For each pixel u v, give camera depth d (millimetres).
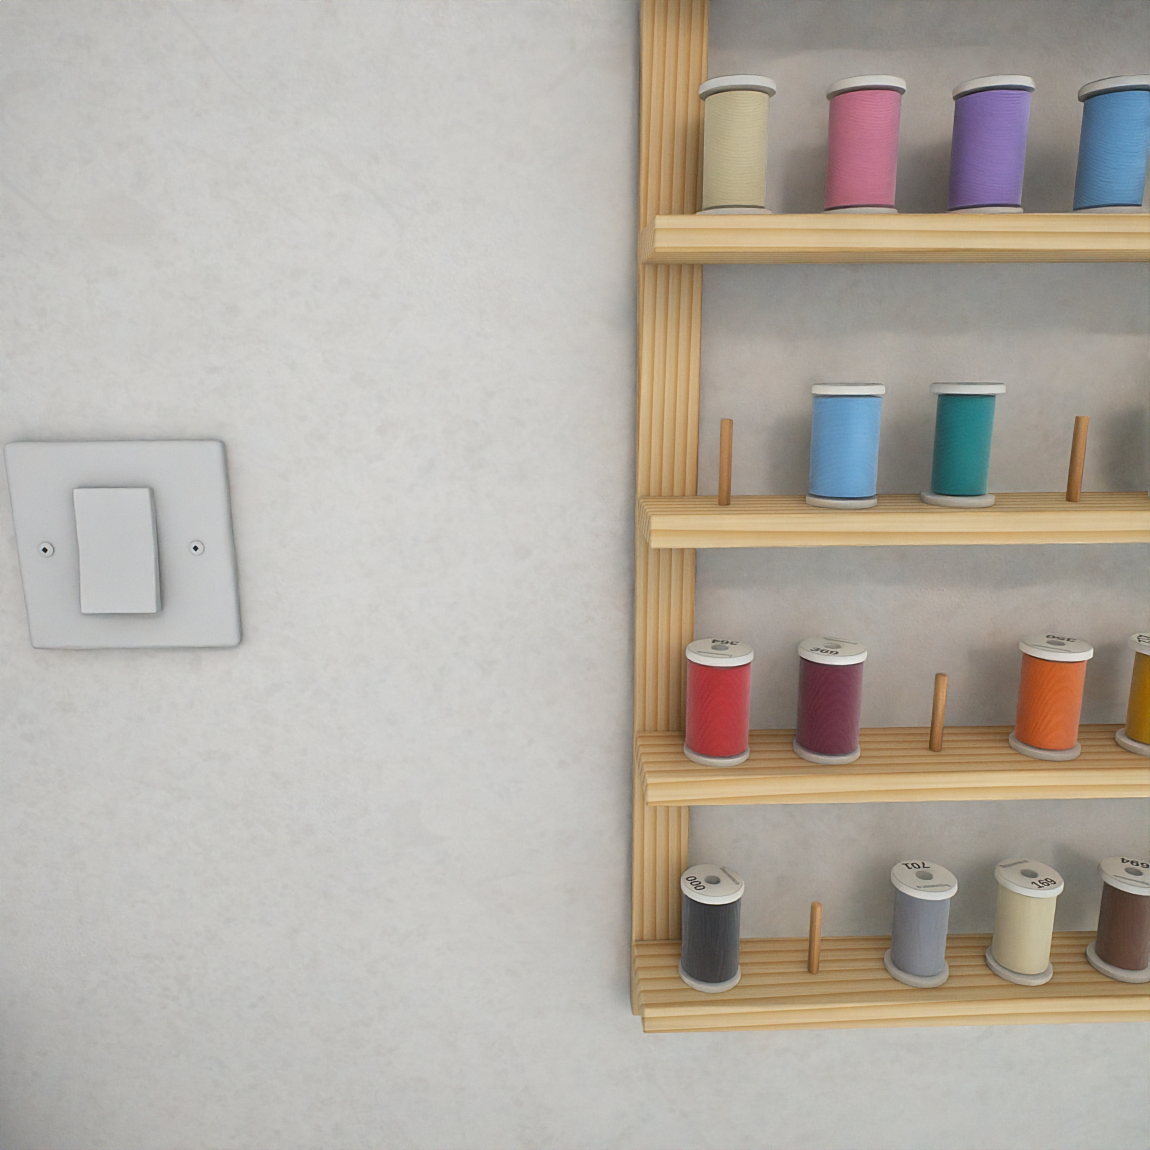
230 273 369
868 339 381
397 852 428
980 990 390
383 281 371
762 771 362
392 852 428
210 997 442
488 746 417
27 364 375
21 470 376
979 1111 468
